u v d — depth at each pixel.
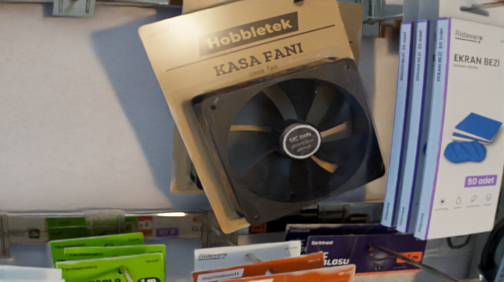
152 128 0.475
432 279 0.618
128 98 0.464
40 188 0.448
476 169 0.395
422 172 0.403
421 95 0.390
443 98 0.370
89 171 0.461
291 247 0.440
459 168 0.387
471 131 0.385
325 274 0.371
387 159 0.566
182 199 0.495
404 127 0.413
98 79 0.452
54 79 0.439
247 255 0.424
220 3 0.430
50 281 0.322
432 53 0.387
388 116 0.559
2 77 0.423
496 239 0.509
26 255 0.451
